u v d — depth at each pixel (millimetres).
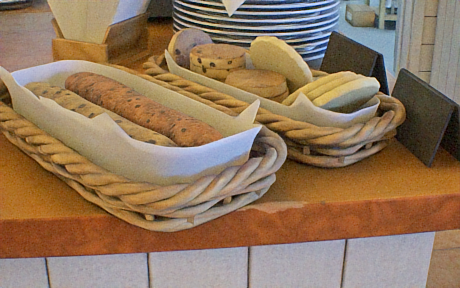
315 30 845
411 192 559
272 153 524
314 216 546
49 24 1107
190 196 470
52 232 516
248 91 660
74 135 548
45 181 567
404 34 3419
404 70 679
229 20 817
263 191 545
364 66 749
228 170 495
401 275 649
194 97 649
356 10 4988
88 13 845
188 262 605
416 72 3432
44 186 558
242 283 623
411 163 613
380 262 638
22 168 589
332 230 554
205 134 548
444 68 3288
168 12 1090
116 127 458
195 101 619
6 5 1219
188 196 469
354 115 600
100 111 577
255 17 856
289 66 683
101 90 647
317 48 862
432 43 3398
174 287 614
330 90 590
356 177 585
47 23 1114
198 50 733
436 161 618
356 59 765
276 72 704
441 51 3313
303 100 592
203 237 538
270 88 662
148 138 522
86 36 860
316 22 852
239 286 624
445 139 633
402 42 3453
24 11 1207
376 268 640
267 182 531
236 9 836
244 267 616
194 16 894
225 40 829
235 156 523
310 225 549
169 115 584
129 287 606
